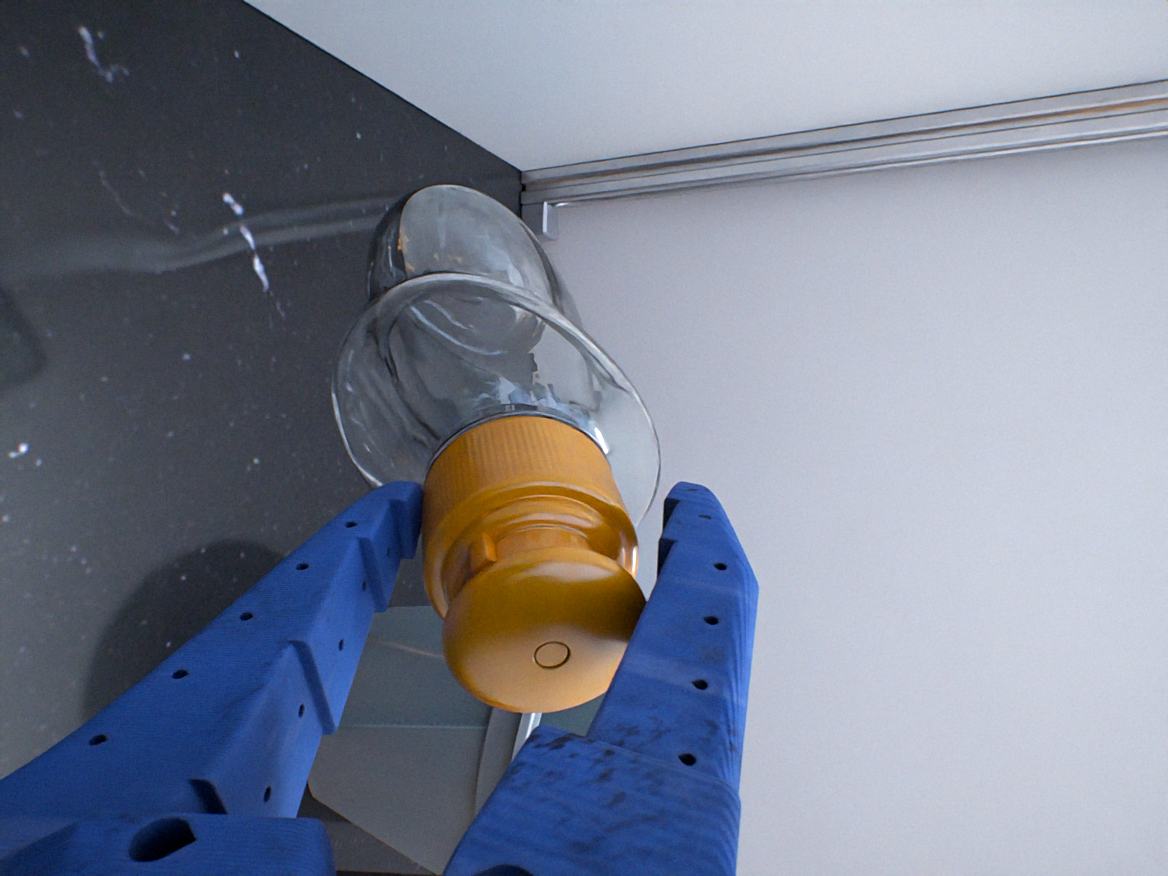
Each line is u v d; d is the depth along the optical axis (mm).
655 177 455
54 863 57
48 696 248
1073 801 379
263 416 321
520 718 288
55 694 250
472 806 291
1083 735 378
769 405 445
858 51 332
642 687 84
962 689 401
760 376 447
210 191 296
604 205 491
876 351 420
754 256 449
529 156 468
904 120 396
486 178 461
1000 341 395
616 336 487
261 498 321
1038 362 387
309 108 338
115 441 266
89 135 255
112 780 74
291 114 330
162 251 279
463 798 294
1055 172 385
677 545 105
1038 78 352
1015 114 375
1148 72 344
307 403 342
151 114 274
